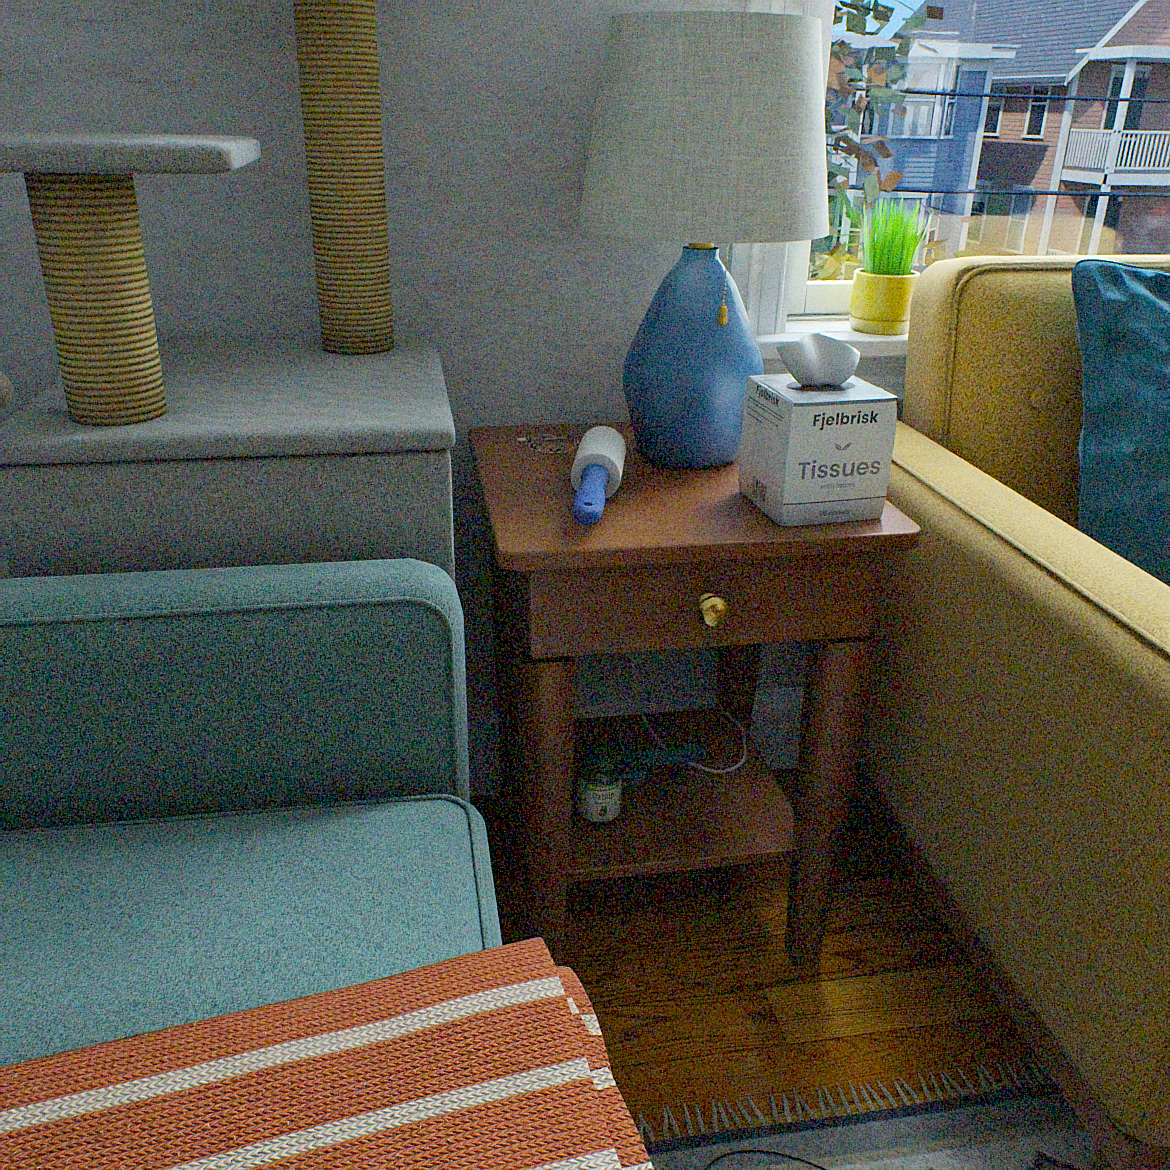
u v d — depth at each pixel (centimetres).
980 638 102.6
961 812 108.3
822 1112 109.4
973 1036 119.1
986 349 123.9
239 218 122.0
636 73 100.4
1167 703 77.8
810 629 108.6
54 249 83.2
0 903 74.5
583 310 133.2
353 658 84.9
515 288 130.6
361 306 113.6
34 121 114.6
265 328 127.5
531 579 100.9
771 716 162.3
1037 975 96.1
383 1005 64.0
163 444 87.3
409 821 84.5
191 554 92.0
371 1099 57.7
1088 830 87.6
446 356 132.6
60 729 82.7
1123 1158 88.1
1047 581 92.6
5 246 119.1
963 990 125.4
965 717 106.6
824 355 104.1
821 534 101.6
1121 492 115.0
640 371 115.4
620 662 155.2
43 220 82.5
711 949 130.8
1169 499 113.5
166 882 76.5
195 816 86.3
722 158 99.4
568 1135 55.5
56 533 89.3
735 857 122.0
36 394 98.5
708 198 100.4
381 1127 56.2
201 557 92.3
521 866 144.4
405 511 93.8
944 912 116.2
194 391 100.1
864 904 138.7
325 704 86.1
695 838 124.4
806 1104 110.2
